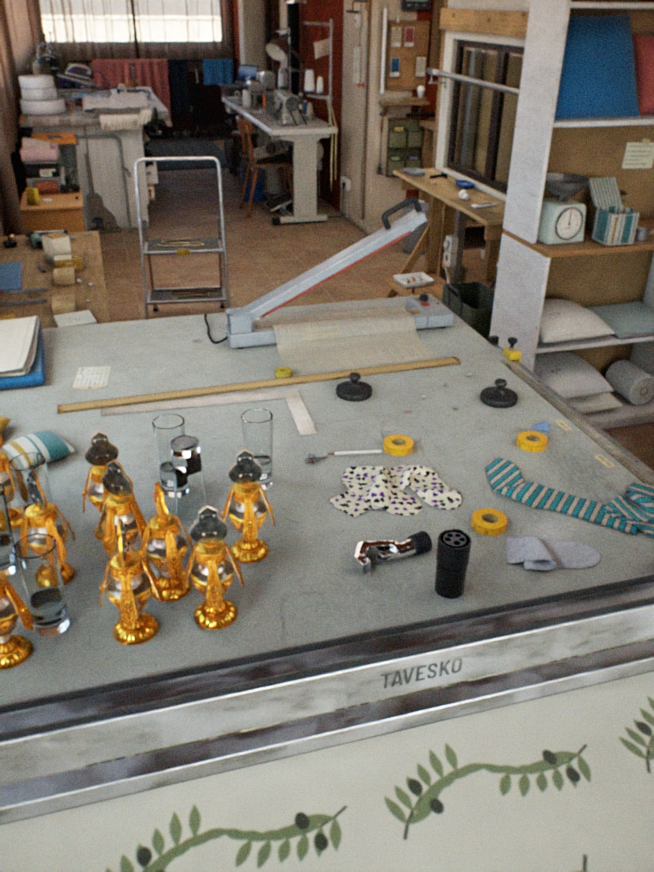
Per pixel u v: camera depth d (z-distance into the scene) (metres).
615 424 3.549
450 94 4.255
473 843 0.869
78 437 1.662
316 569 1.287
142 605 1.117
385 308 2.370
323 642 0.891
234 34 10.649
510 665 0.946
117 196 6.361
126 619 1.092
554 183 2.977
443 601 1.222
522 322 3.235
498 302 3.412
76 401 1.808
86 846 0.864
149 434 1.676
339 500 1.459
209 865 0.845
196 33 10.519
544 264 3.017
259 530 1.379
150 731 0.830
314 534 1.371
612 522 1.403
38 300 2.551
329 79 6.245
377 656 0.873
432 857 0.855
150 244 4.413
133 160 6.264
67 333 2.170
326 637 1.151
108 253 5.866
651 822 0.894
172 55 10.528
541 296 3.073
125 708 0.805
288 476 1.535
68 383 1.892
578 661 1.018
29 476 1.176
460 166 4.301
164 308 4.850
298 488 1.498
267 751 0.901
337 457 1.600
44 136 5.772
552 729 1.009
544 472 1.558
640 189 3.381
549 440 1.671
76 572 1.274
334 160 7.022
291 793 0.924
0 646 1.098
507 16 3.536
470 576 1.275
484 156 4.243
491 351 2.089
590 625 0.952
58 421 1.723
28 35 9.246
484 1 3.757
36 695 1.050
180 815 0.898
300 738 0.908
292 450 1.623
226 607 1.182
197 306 4.887
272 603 1.214
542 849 0.864
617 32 2.898
